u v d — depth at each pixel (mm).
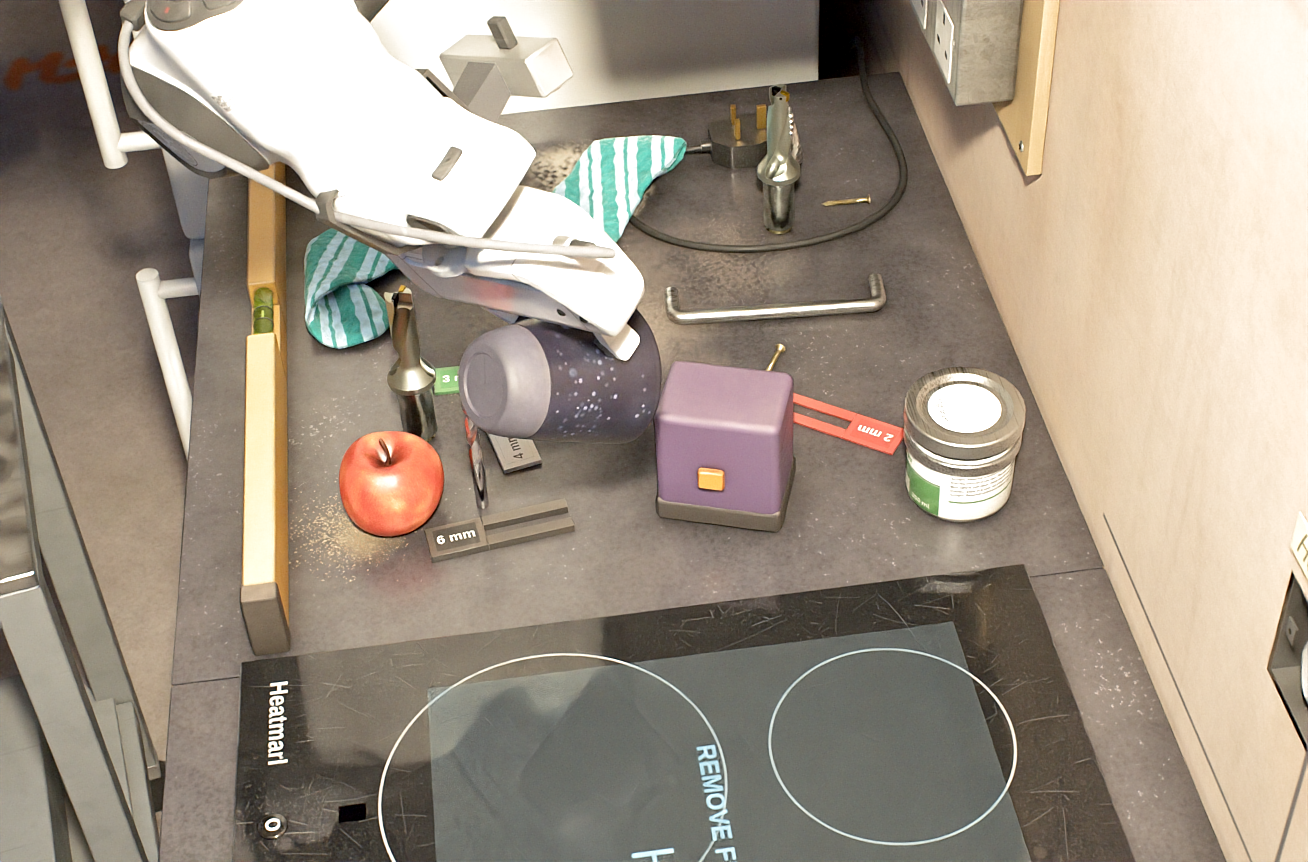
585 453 1398
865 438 1393
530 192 1067
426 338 1501
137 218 3197
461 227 1005
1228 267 1016
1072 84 1248
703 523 1340
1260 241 968
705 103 1728
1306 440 940
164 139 1077
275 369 1403
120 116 3427
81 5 1678
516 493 1370
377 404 1447
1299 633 1007
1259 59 943
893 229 1579
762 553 1317
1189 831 1136
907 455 1331
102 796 1730
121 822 1760
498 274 1051
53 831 1905
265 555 1262
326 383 1467
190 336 2964
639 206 1618
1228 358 1031
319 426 1431
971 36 1299
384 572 1319
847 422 1410
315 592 1308
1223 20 983
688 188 1634
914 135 1677
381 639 1274
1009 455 1297
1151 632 1218
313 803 1171
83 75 1720
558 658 1247
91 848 1769
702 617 1268
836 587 1283
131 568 2604
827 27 2104
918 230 1577
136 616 2539
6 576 1541
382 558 1328
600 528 1341
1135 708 1205
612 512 1352
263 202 1555
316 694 1234
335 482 1386
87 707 1673
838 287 1527
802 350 1472
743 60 1756
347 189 1029
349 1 1086
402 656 1254
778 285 1532
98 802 1733
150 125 1065
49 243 3156
